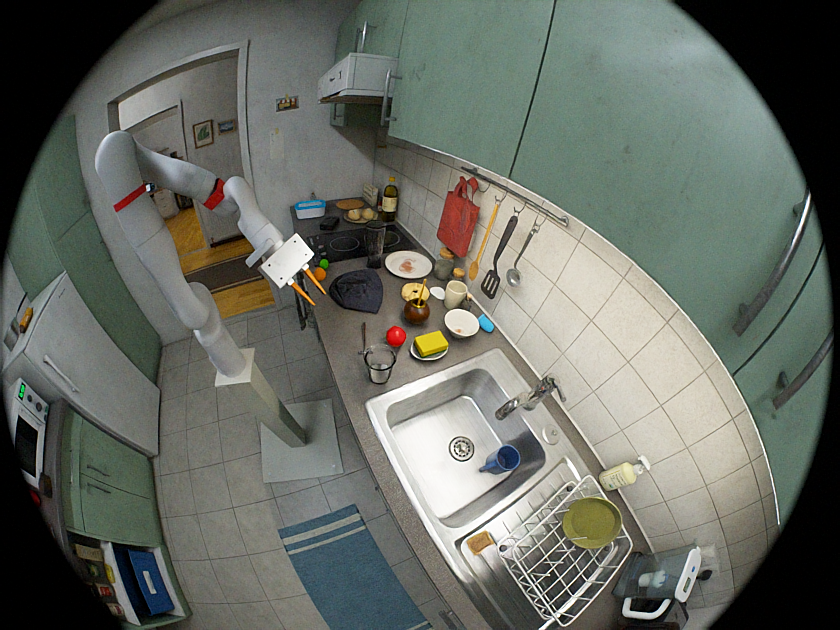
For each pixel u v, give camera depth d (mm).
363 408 615
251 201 430
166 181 252
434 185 976
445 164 864
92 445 366
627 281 427
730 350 104
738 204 61
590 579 314
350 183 1509
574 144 203
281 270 514
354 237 1178
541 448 601
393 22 325
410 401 685
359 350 736
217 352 547
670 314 343
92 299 570
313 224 1250
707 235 108
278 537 893
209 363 1499
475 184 723
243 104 747
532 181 282
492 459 656
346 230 1221
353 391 643
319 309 824
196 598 398
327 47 701
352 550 936
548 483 526
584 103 161
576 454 579
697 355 290
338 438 1368
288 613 578
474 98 293
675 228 139
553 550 395
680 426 329
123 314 907
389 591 797
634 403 457
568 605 269
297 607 623
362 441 556
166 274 327
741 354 90
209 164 1778
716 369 244
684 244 136
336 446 1321
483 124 307
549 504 483
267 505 1000
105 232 623
